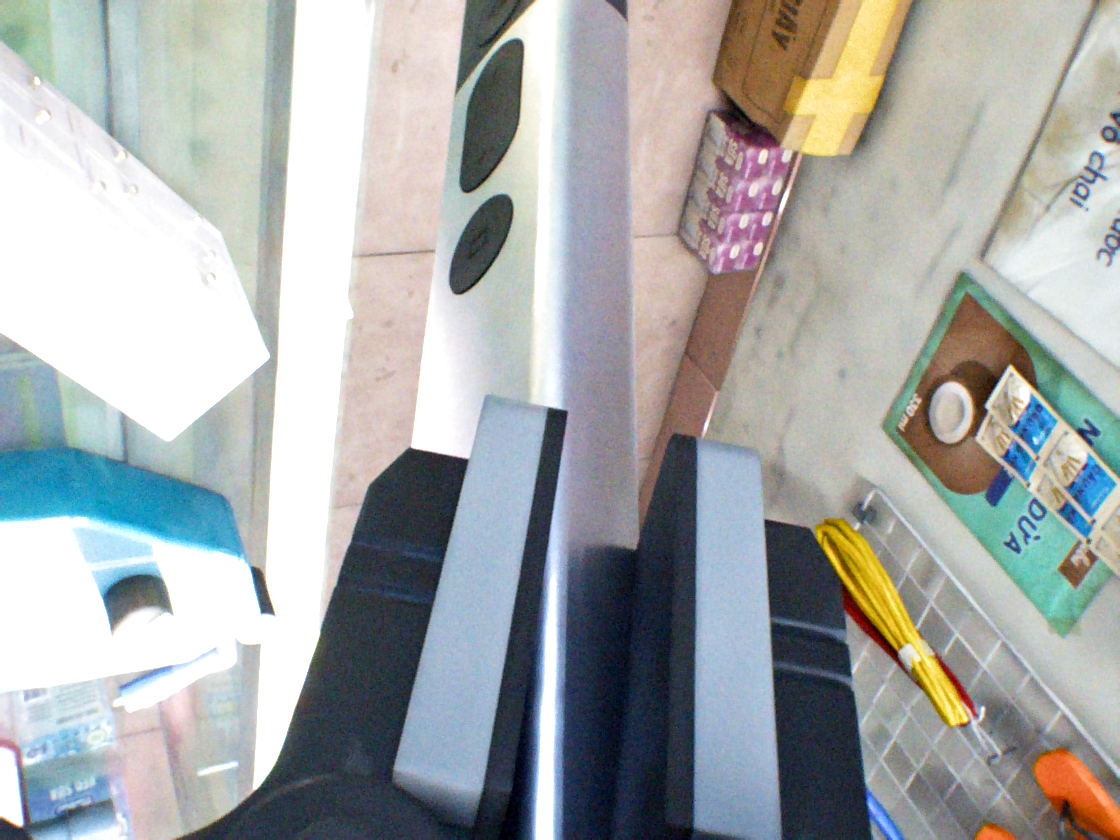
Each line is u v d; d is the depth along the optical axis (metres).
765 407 1.739
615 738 0.092
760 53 1.478
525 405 0.092
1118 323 1.176
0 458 0.390
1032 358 1.279
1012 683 1.365
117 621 0.393
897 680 1.547
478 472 0.085
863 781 0.074
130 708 0.489
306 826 0.060
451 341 0.128
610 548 0.102
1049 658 1.311
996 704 1.392
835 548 1.512
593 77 0.139
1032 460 1.294
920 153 1.396
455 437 0.118
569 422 0.107
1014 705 1.345
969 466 1.382
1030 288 1.267
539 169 0.128
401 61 1.387
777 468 1.731
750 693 0.073
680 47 1.533
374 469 1.799
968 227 1.343
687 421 1.930
